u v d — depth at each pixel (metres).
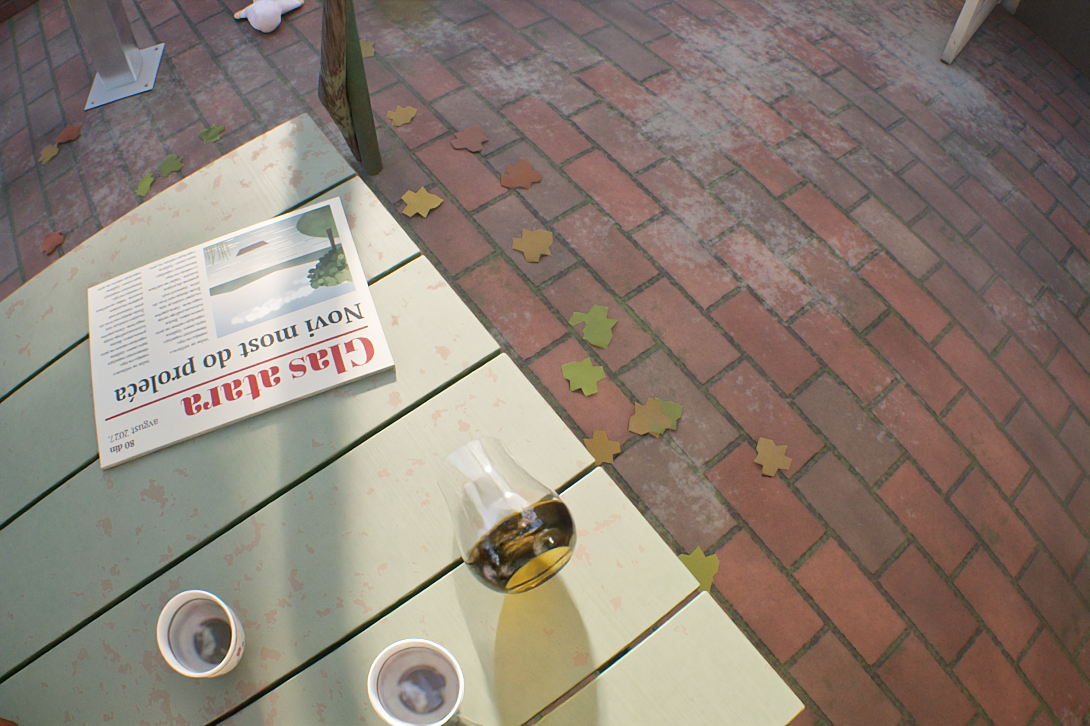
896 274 1.656
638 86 1.932
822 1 2.242
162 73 1.954
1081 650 1.198
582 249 1.646
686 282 1.613
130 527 0.556
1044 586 1.277
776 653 1.229
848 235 1.706
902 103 1.987
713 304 1.588
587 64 1.970
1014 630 1.233
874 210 1.754
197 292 0.666
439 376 0.639
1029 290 1.662
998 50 2.240
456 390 0.633
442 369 0.642
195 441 0.599
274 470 0.590
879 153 1.862
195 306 0.659
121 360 0.627
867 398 1.489
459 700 0.465
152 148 1.788
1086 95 2.191
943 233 1.733
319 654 0.523
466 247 1.638
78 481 0.572
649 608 0.548
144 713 0.481
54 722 0.464
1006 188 1.846
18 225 1.659
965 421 1.468
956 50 2.049
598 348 1.524
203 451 0.595
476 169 1.755
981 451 1.433
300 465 0.594
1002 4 2.438
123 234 0.708
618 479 1.387
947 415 1.474
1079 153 1.987
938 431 1.455
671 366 1.509
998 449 1.436
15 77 2.006
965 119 1.985
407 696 0.502
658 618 0.544
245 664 0.511
